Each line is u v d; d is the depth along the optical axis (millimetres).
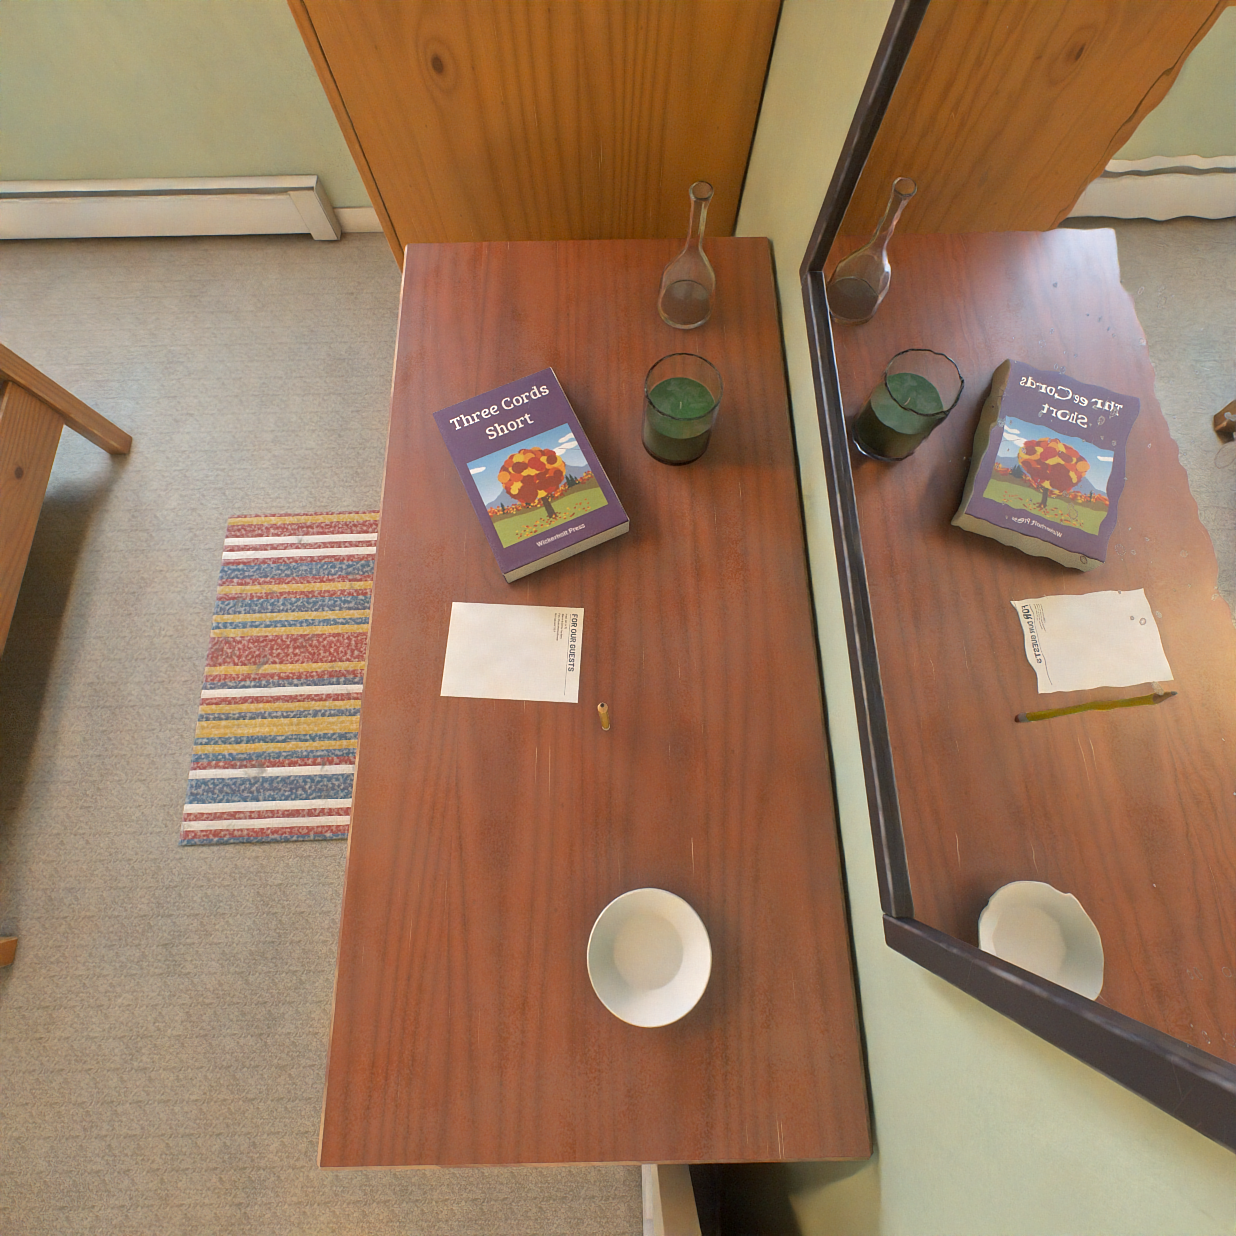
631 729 590
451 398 695
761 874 553
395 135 829
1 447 1491
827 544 592
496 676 604
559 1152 496
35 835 1560
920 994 426
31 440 1568
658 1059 514
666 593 628
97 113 1729
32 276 2057
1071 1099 285
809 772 578
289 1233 1328
